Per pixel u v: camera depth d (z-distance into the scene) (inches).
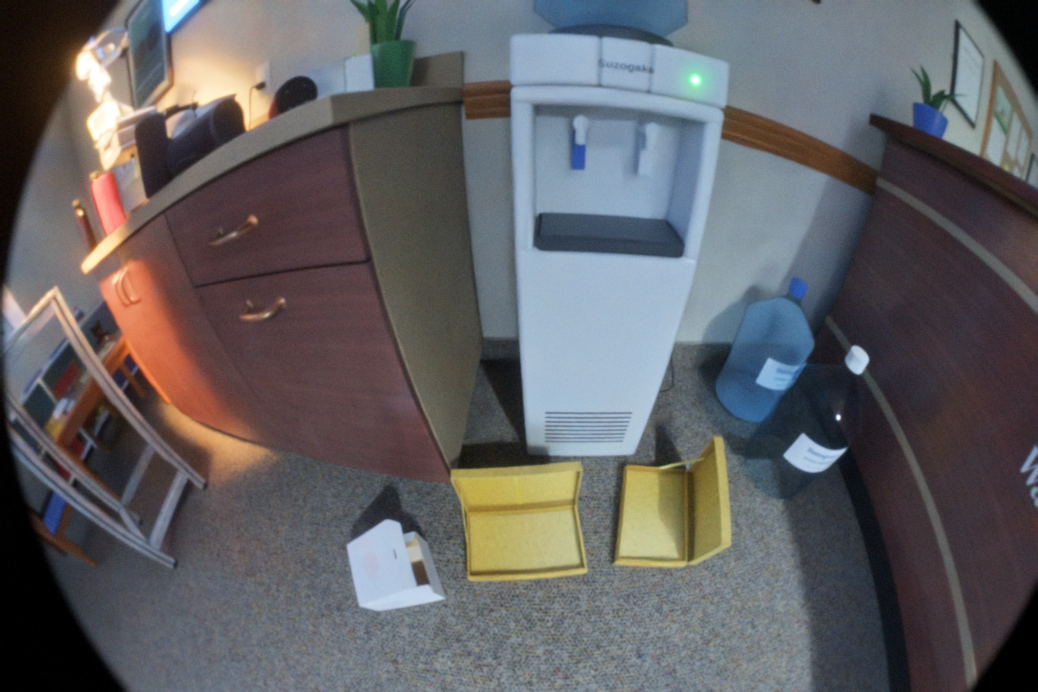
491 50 22.19
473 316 38.60
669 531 28.79
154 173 8.66
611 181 21.56
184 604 12.10
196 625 11.06
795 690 11.92
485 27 20.43
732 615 21.12
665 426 39.68
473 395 43.33
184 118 10.78
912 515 15.83
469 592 24.74
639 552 27.37
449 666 18.49
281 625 16.91
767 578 23.32
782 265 35.95
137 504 17.79
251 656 12.24
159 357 20.66
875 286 26.46
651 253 20.05
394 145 15.15
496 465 35.82
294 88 11.06
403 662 17.96
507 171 30.84
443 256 26.46
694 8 17.46
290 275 14.68
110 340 21.78
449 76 22.90
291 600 19.67
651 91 13.92
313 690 12.42
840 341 33.80
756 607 21.12
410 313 20.36
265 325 17.09
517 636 21.57
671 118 18.05
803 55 17.72
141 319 16.49
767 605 20.93
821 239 32.57
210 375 21.57
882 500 21.41
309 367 19.58
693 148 17.14
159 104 13.57
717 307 40.99
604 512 31.61
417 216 20.15
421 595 21.10
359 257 14.25
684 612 22.44
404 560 20.59
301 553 24.32
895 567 15.26
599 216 22.51
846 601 17.69
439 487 33.31
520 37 12.03
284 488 29.91
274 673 12.01
